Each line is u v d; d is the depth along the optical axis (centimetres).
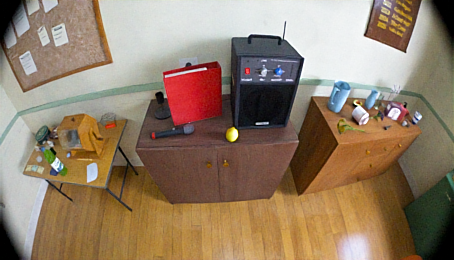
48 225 114.0
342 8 79.3
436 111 107.3
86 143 93.2
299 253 122.6
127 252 118.5
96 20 73.2
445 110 92.6
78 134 86.0
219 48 101.9
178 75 82.0
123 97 119.7
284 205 155.5
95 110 124.4
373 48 97.8
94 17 71.4
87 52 86.7
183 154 96.3
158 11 80.1
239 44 77.7
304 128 148.0
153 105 116.9
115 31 83.1
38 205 122.0
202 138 97.7
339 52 103.6
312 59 108.9
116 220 138.3
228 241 134.0
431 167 114.6
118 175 172.9
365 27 86.4
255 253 126.0
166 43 95.6
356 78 119.7
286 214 149.3
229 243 132.7
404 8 64.5
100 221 134.4
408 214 117.3
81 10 65.0
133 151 166.6
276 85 82.5
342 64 110.8
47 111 114.4
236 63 72.8
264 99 88.2
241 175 117.2
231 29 93.3
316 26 90.9
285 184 170.6
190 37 94.9
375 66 109.7
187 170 108.4
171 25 87.7
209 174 113.3
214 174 113.7
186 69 88.3
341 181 146.2
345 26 88.4
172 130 96.0
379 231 121.2
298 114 146.4
